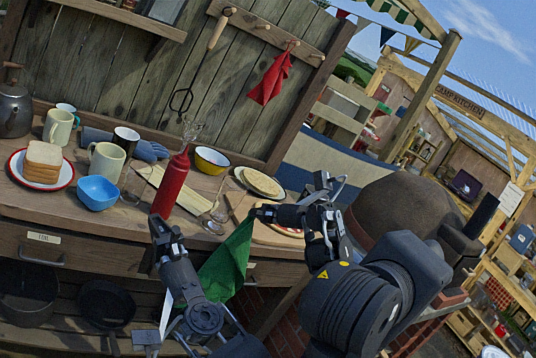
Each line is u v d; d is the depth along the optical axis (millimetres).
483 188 5511
